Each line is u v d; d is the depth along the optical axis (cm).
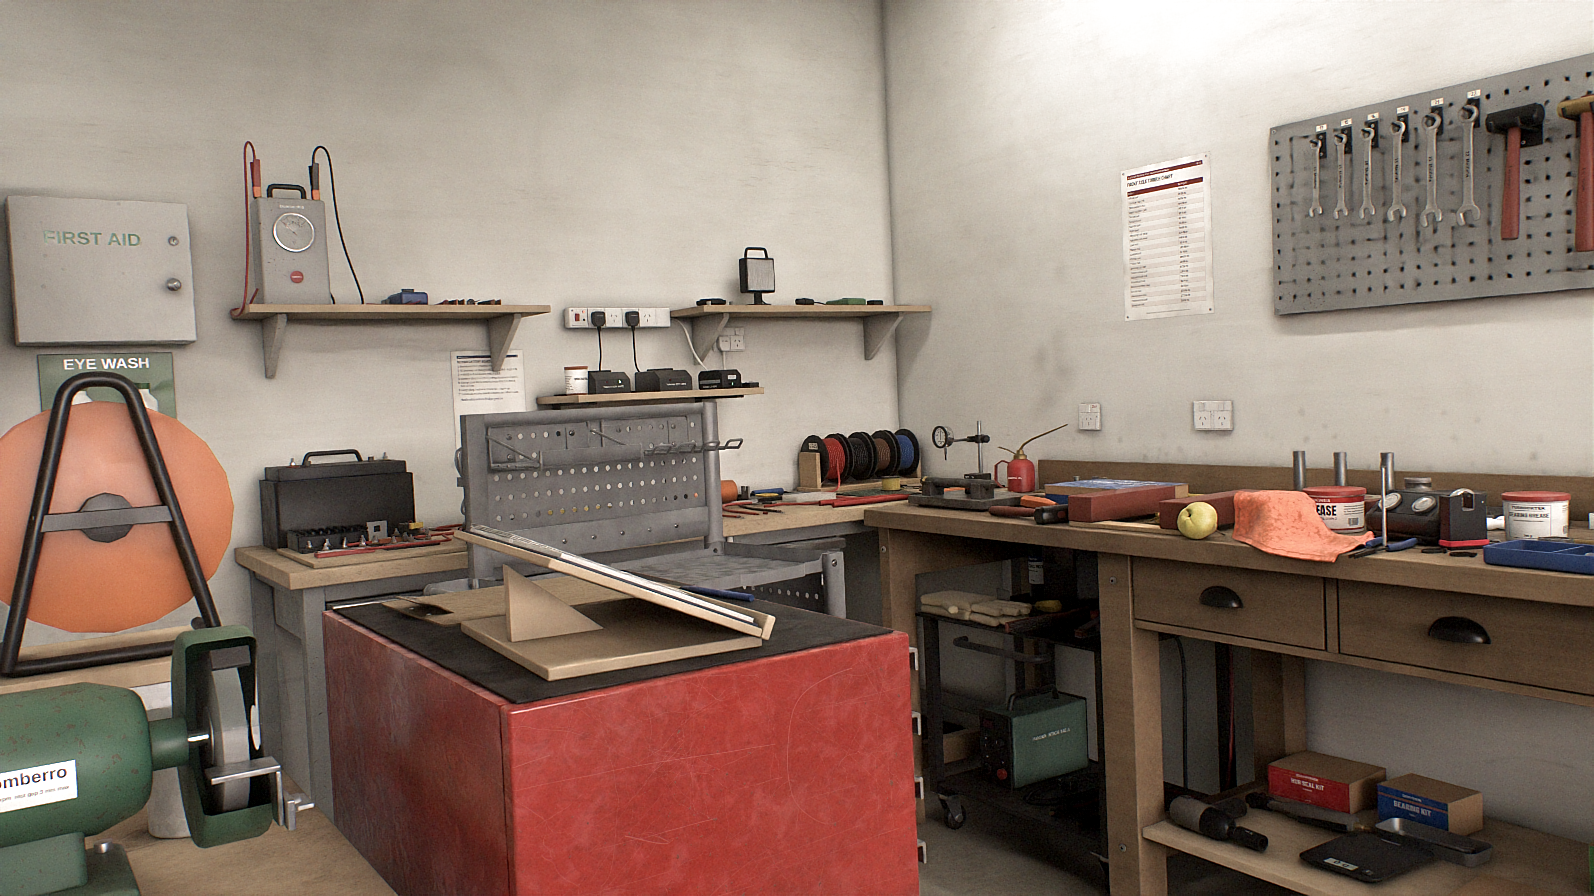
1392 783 267.7
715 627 125.4
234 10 310.2
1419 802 259.8
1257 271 309.3
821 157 412.5
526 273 354.3
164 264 290.3
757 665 115.5
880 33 425.9
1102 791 285.4
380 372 331.4
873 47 424.3
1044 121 366.1
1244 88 309.2
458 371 343.1
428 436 338.9
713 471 290.7
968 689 410.8
